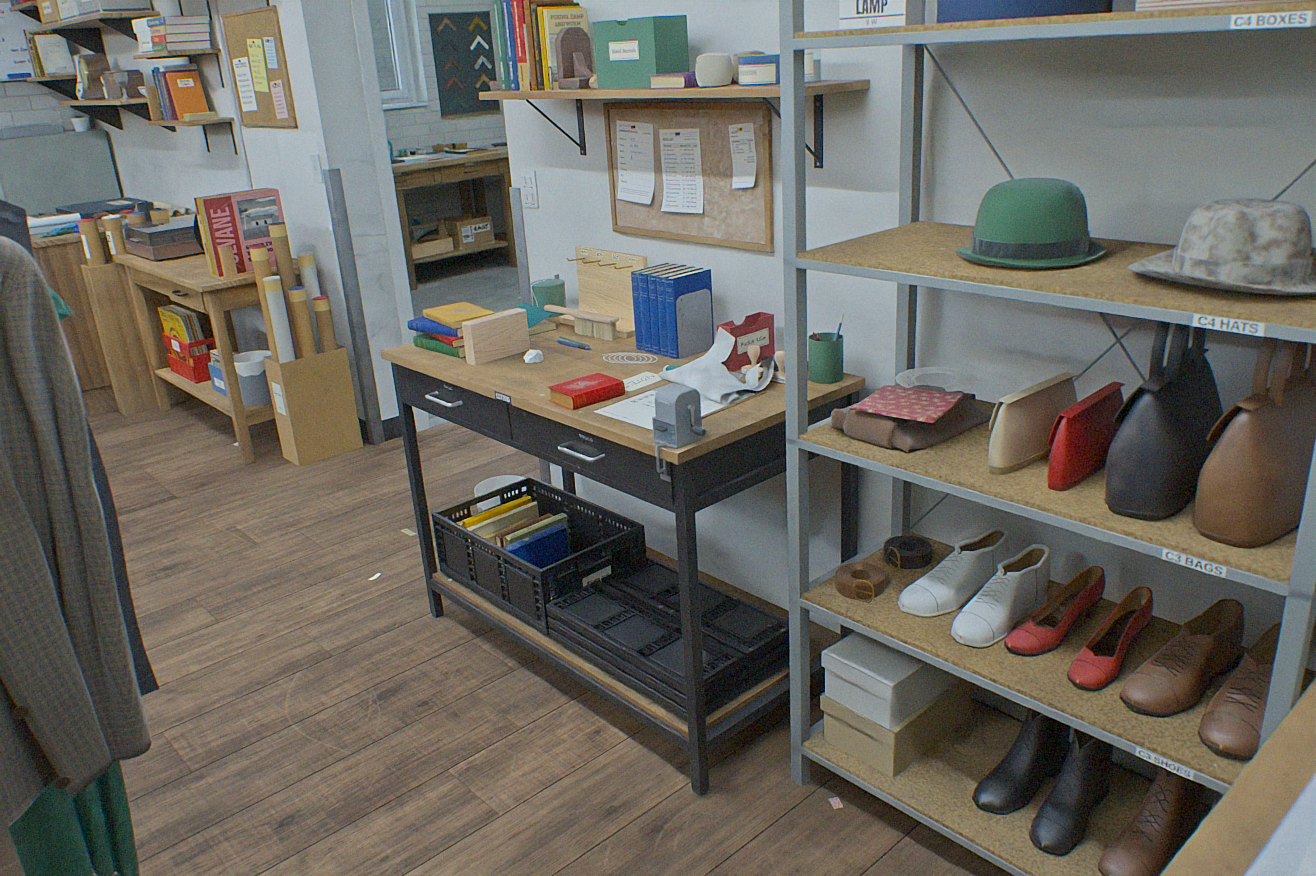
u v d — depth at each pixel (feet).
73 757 4.428
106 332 16.504
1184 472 5.153
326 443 14.568
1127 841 6.189
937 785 7.002
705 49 8.136
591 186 9.673
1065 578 7.083
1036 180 5.525
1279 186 5.426
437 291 24.615
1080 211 5.454
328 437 14.568
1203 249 4.849
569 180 9.894
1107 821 6.588
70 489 4.191
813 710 8.507
